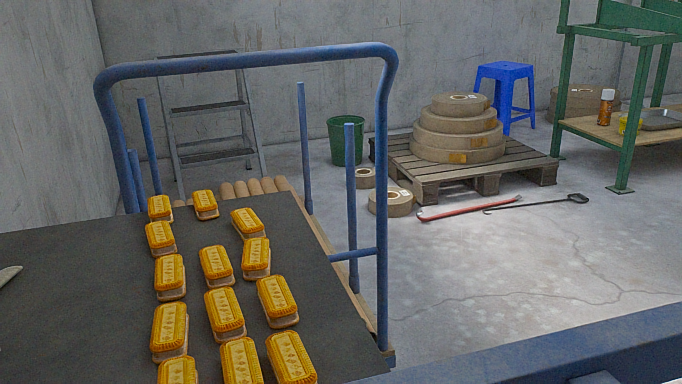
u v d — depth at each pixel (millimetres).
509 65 3704
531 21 3945
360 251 1276
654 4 2933
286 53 954
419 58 3805
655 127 2888
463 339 1759
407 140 3272
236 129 3625
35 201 1481
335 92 3724
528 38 3991
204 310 604
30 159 1495
